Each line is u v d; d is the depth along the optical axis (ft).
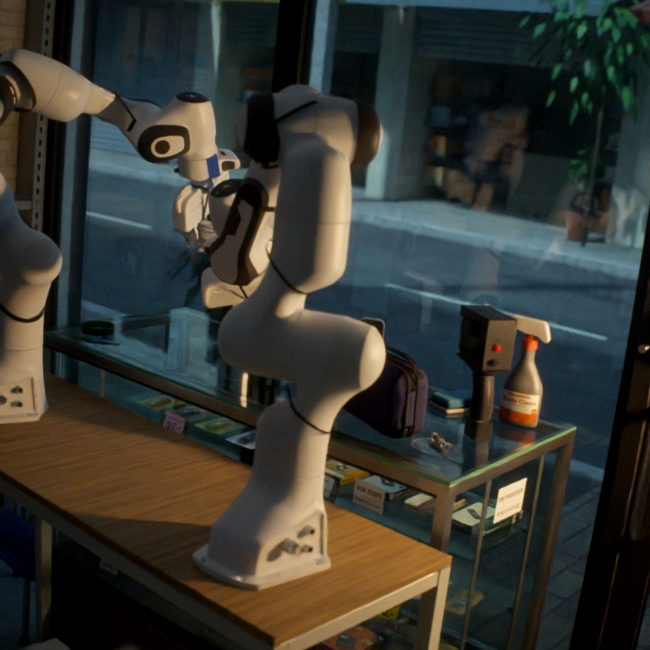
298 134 4.820
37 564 8.137
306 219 4.689
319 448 5.027
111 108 6.910
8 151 11.424
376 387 6.299
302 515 5.024
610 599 7.216
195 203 7.162
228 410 6.791
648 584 7.051
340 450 6.217
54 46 10.989
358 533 5.554
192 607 4.772
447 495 5.752
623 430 6.958
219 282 6.595
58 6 10.870
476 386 6.437
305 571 5.000
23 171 11.482
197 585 4.789
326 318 4.896
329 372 4.816
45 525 8.037
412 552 5.382
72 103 6.357
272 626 4.490
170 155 6.846
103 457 6.245
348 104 4.939
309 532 5.014
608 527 7.116
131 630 7.852
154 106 7.026
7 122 11.319
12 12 11.005
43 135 10.040
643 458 6.930
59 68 6.286
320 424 4.964
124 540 5.167
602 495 7.511
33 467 5.961
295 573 4.957
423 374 6.293
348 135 4.896
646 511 6.960
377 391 6.293
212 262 6.021
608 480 7.465
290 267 4.761
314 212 4.680
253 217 5.626
